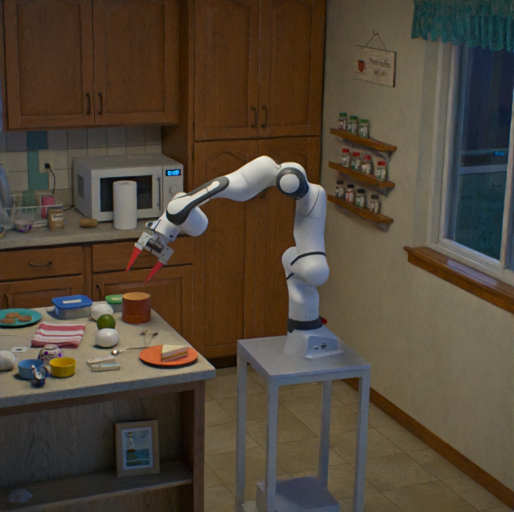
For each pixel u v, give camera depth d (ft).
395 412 18.290
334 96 19.405
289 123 19.418
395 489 15.967
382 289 18.417
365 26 18.177
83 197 18.864
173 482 12.581
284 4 18.806
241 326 20.057
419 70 16.769
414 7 16.356
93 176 18.272
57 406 11.669
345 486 16.023
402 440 17.590
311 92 19.407
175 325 19.007
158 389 12.096
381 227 18.103
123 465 12.660
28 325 13.468
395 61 17.347
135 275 18.470
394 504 15.530
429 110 16.901
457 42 15.438
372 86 18.136
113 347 12.789
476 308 15.913
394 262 17.971
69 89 18.170
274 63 18.998
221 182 12.859
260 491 14.153
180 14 18.611
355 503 13.647
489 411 15.836
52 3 17.710
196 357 12.388
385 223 18.103
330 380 14.376
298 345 13.301
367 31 18.131
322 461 14.657
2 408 11.428
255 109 18.931
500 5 14.427
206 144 18.864
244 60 18.770
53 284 17.935
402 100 17.302
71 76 18.129
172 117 18.998
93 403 11.826
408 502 15.596
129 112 18.702
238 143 19.096
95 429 12.639
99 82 18.334
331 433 17.786
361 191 18.428
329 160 19.797
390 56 17.416
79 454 12.638
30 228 17.838
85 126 18.497
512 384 15.264
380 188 17.908
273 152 19.407
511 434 15.388
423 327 17.311
